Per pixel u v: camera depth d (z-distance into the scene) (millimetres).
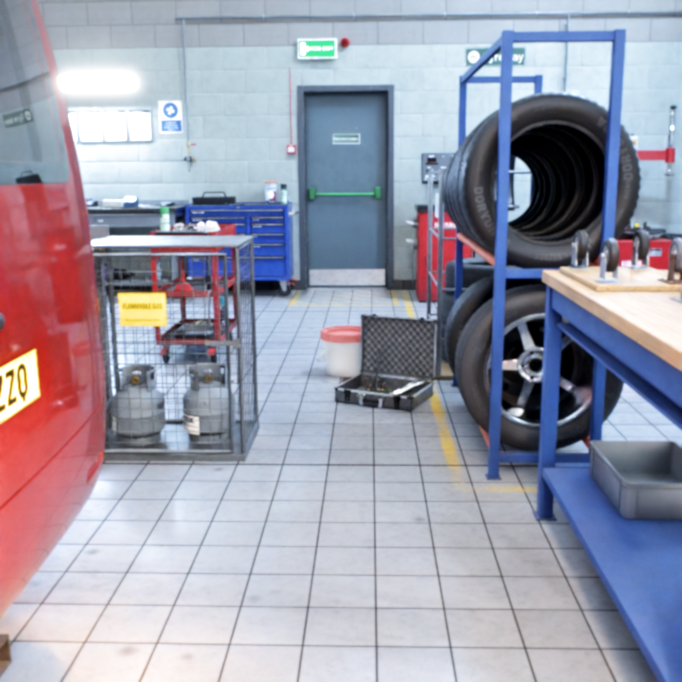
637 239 2706
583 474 2834
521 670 2057
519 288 3391
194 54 8189
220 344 3383
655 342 1714
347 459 3572
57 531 2042
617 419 4111
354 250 8693
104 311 3893
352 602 2389
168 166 8427
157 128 8352
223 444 3689
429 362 4560
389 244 8503
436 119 8240
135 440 3662
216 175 8429
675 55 8035
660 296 2243
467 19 8033
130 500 3143
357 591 2452
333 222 8640
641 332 1802
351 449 3701
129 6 8115
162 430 3894
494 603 2378
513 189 8168
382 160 8490
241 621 2292
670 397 1682
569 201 3802
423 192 8394
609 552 2256
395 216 8454
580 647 2154
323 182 8557
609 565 2182
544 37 2979
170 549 2733
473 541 2776
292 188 8431
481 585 2481
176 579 2531
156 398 3497
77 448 2140
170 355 5618
